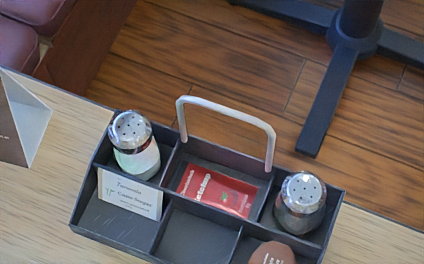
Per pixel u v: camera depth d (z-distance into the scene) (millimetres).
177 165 688
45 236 666
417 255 651
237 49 1597
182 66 1582
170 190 636
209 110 1536
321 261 607
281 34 1610
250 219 662
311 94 1546
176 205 660
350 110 1528
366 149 1492
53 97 726
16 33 1086
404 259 650
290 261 631
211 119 1528
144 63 1588
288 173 640
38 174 692
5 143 668
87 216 669
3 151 681
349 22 1482
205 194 670
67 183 688
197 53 1595
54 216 674
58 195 683
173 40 1610
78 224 666
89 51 1390
